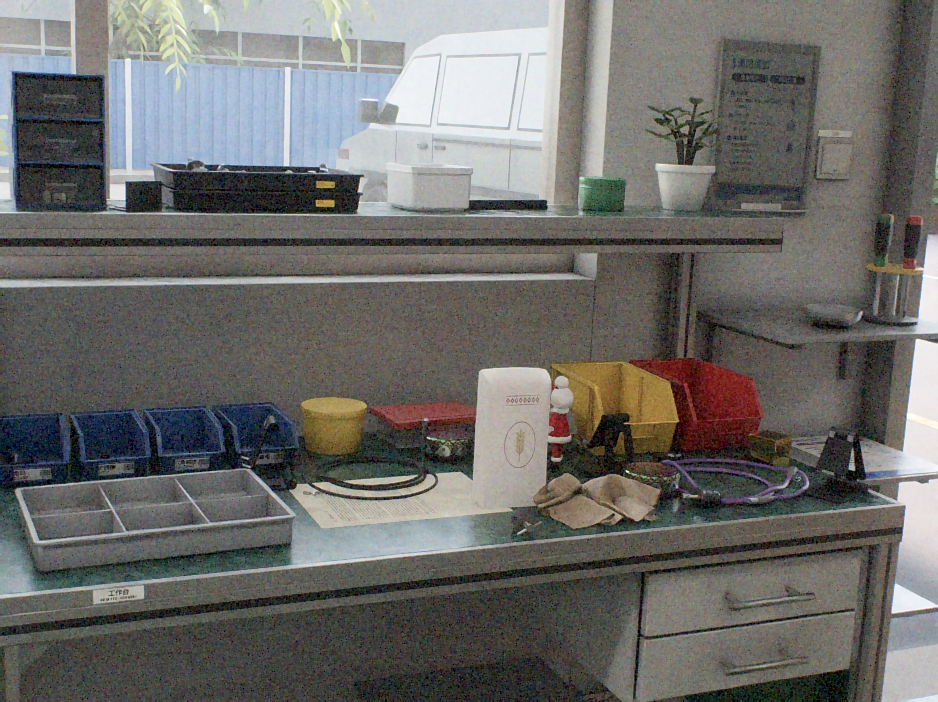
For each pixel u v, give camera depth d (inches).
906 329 96.34
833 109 102.64
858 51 102.45
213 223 72.92
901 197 104.23
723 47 96.96
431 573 66.03
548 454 85.92
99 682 88.44
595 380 93.95
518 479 73.50
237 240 73.64
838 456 78.85
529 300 95.45
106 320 83.66
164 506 67.44
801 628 77.24
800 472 81.94
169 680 90.41
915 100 102.32
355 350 90.85
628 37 94.25
